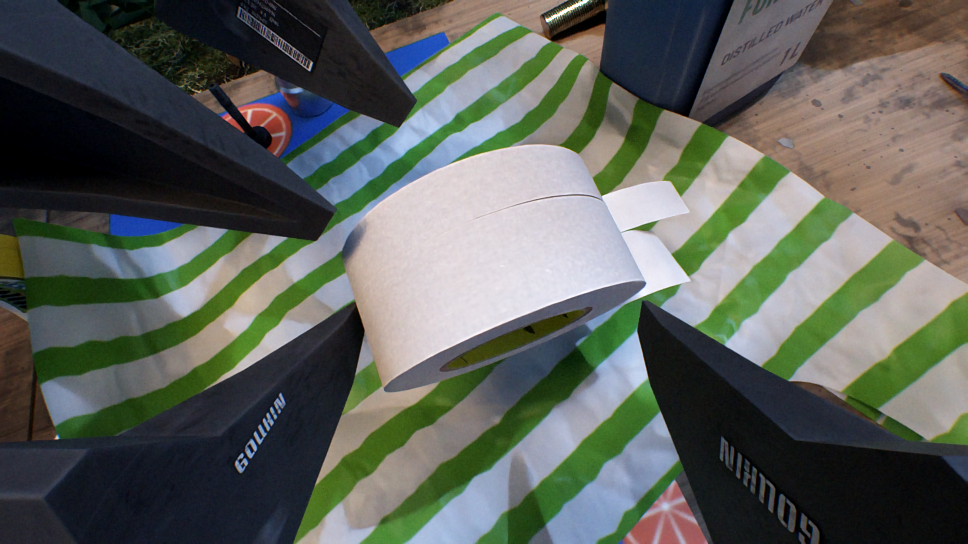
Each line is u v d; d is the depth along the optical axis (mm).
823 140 245
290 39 129
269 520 87
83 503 51
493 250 90
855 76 260
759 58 218
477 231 92
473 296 89
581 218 99
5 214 295
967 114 241
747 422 80
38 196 83
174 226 273
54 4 69
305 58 131
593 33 300
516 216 93
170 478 64
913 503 52
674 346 103
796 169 240
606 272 95
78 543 51
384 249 99
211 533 72
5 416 235
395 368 98
